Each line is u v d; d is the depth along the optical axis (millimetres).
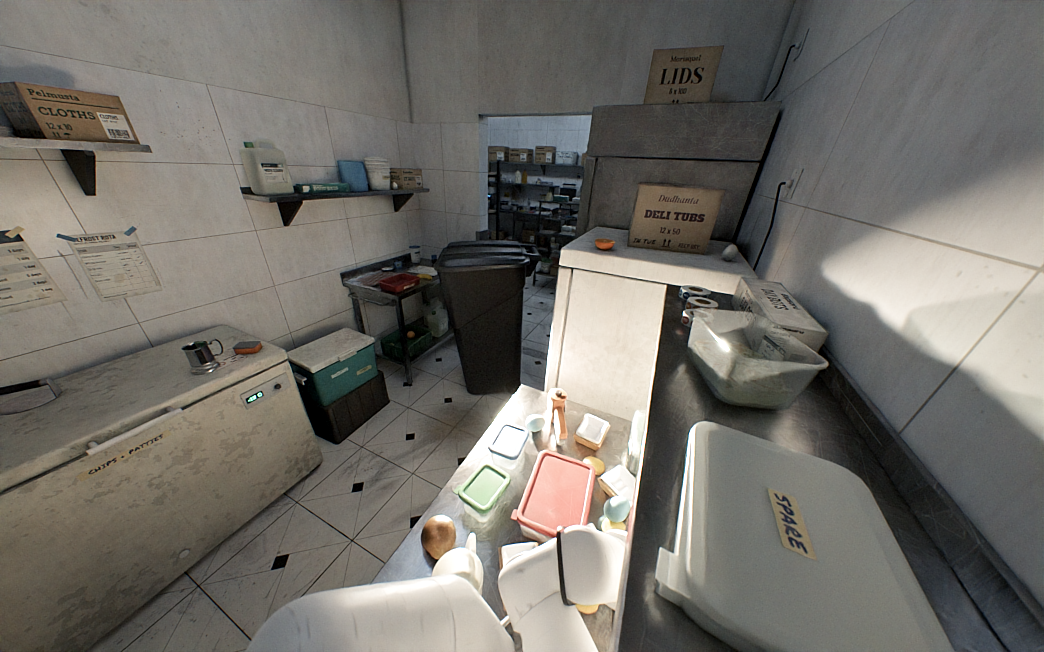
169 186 1543
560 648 316
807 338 533
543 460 943
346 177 2183
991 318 302
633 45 1914
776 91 1457
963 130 389
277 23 1767
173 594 1381
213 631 1281
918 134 465
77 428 1088
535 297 4724
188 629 1283
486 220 2973
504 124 6425
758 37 1681
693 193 1090
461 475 969
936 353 348
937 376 340
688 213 1120
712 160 1423
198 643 1248
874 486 341
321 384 1958
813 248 696
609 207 1636
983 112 369
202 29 1517
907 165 471
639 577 254
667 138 1414
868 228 524
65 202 1290
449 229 3048
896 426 373
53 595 1077
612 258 1100
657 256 1110
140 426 1132
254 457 1579
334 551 1560
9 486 943
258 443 1581
